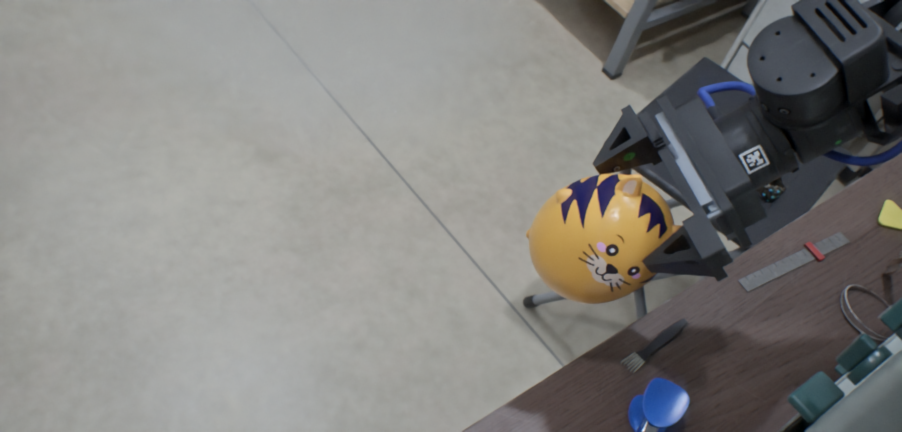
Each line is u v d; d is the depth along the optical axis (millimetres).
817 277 867
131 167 1714
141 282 1565
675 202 1726
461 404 1549
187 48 1943
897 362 498
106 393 1428
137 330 1507
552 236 654
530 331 1673
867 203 949
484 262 1751
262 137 1831
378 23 2128
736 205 607
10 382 1407
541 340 1665
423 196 1823
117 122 1776
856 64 536
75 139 1728
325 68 1995
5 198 1613
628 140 669
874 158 610
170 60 1911
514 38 2200
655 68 2244
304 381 1513
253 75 1935
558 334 1682
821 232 907
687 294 819
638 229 630
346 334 1587
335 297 1629
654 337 781
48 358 1444
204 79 1897
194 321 1540
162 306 1545
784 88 551
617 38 2110
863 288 866
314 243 1694
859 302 858
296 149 1830
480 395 1567
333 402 1501
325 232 1715
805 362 799
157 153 1748
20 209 1605
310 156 1826
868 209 943
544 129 2021
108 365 1458
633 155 678
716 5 2475
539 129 2018
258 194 1738
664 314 799
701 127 622
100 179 1682
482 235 1792
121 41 1915
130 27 1947
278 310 1588
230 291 1591
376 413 1505
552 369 1631
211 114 1840
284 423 1460
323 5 2127
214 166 1758
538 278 1754
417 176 1853
